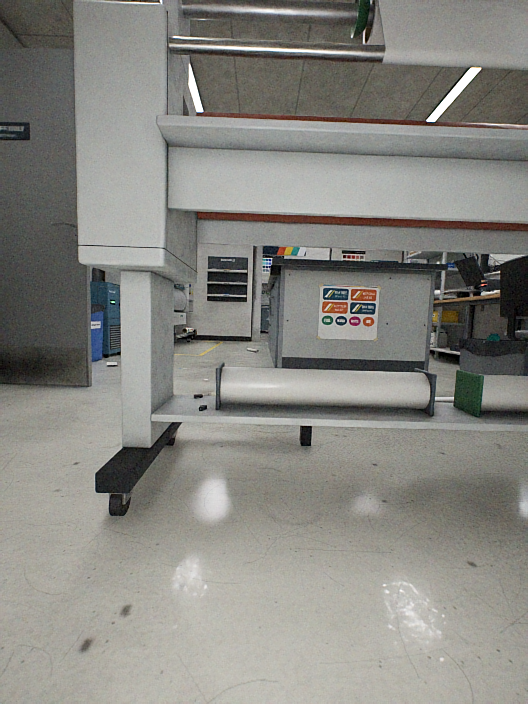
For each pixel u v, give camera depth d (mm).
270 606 570
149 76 737
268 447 1276
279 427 1517
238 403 999
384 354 2410
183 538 737
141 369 891
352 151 776
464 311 4861
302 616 553
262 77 3090
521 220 806
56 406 1738
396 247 1161
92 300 3646
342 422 912
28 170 2053
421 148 753
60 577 617
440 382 2837
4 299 2134
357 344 2400
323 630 529
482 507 903
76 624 525
